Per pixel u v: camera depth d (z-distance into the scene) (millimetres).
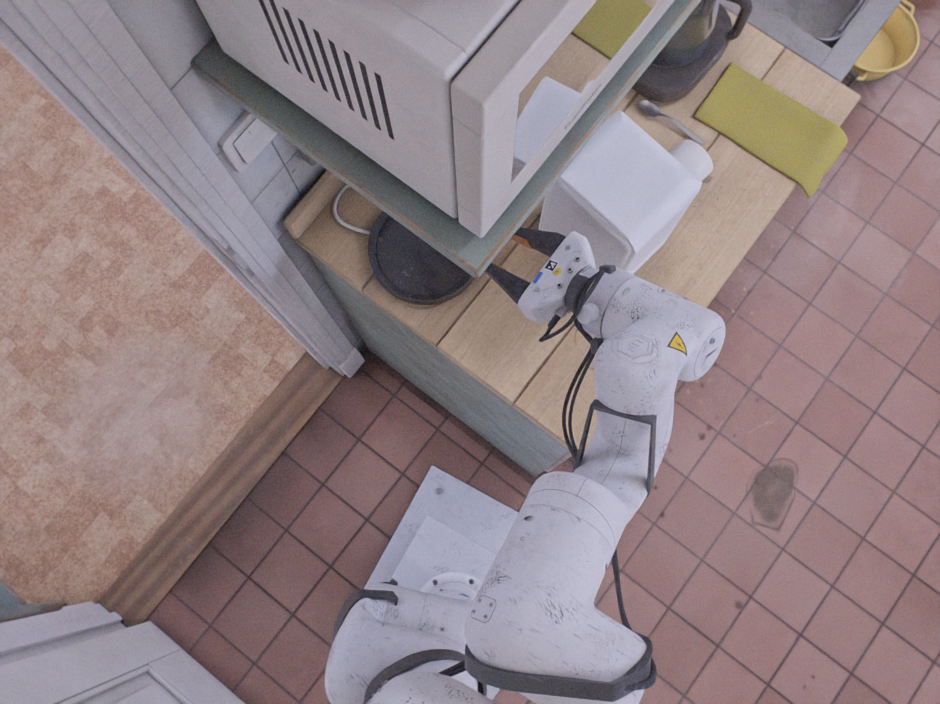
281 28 635
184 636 1997
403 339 1494
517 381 1212
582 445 779
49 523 2058
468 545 1209
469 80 520
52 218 2235
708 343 747
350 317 1776
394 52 534
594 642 578
